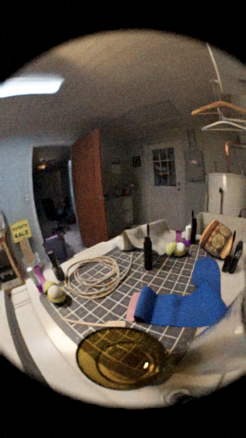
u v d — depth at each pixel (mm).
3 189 1012
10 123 539
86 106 1071
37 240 1621
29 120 785
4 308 101
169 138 2287
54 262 240
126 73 529
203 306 158
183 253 317
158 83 703
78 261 333
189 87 673
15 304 140
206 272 245
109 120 1670
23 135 1023
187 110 1262
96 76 506
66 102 820
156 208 3069
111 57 258
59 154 2997
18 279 965
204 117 1357
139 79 644
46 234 3102
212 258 293
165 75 538
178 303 180
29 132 1087
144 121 1816
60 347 81
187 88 704
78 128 1719
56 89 459
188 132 2003
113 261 334
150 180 2945
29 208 1467
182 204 2576
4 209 1078
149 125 2013
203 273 244
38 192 5949
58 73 261
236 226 861
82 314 164
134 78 624
